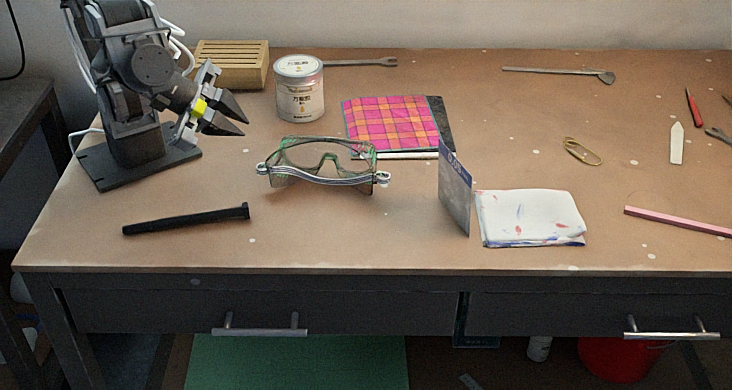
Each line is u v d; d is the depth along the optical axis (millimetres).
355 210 1100
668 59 1497
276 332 1042
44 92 1551
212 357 1640
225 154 1220
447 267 1000
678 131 1269
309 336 1689
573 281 1019
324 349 1658
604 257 1016
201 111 1004
